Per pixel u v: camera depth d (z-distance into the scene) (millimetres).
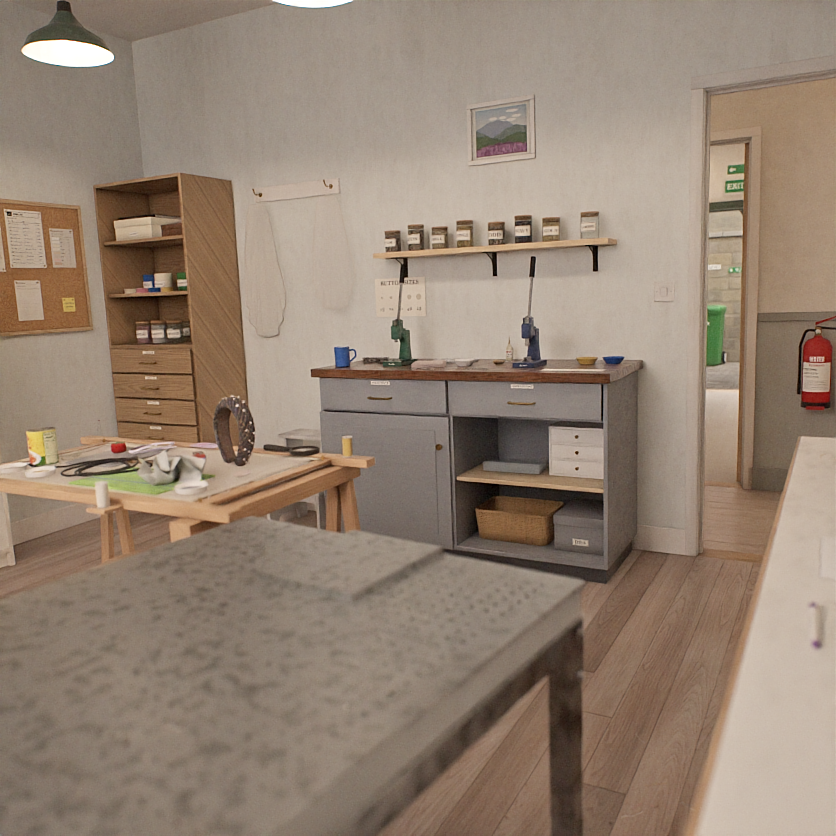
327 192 4159
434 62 3778
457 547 3515
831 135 4174
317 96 4117
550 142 3573
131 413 4548
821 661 936
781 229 4357
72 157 4340
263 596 1180
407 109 3884
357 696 875
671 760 2035
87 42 3115
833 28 2990
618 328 3559
